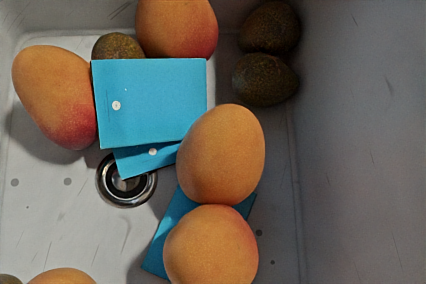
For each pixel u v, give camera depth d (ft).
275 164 1.636
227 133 1.144
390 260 0.980
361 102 1.121
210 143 1.171
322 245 1.380
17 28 1.746
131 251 1.560
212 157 1.180
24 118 1.704
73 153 1.661
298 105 1.605
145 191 1.612
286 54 1.736
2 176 1.638
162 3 1.362
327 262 1.338
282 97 1.561
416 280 0.877
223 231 1.124
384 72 1.002
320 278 1.391
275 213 1.587
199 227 1.113
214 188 1.243
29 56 1.287
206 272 1.084
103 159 1.647
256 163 1.206
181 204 1.569
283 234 1.566
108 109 1.419
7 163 1.656
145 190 1.613
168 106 1.524
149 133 1.523
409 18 0.889
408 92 0.906
